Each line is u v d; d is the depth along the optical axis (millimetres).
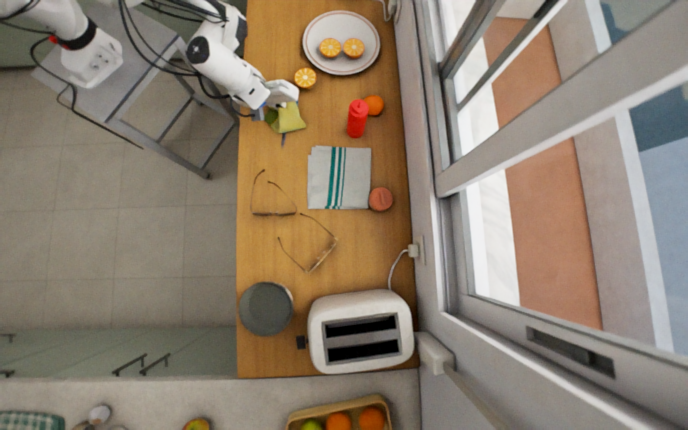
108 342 1265
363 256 874
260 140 911
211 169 1802
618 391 269
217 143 1694
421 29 762
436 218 702
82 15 818
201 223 1742
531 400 339
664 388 227
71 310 1596
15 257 1618
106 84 960
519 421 362
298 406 806
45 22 751
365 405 814
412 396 833
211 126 1849
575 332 329
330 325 720
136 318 1620
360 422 762
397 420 818
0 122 1748
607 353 283
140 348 1187
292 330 823
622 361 266
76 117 1793
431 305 731
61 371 931
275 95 797
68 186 1715
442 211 713
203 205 1761
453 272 697
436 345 630
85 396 764
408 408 826
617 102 235
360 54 938
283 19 991
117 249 1676
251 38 970
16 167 1708
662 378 229
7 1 640
